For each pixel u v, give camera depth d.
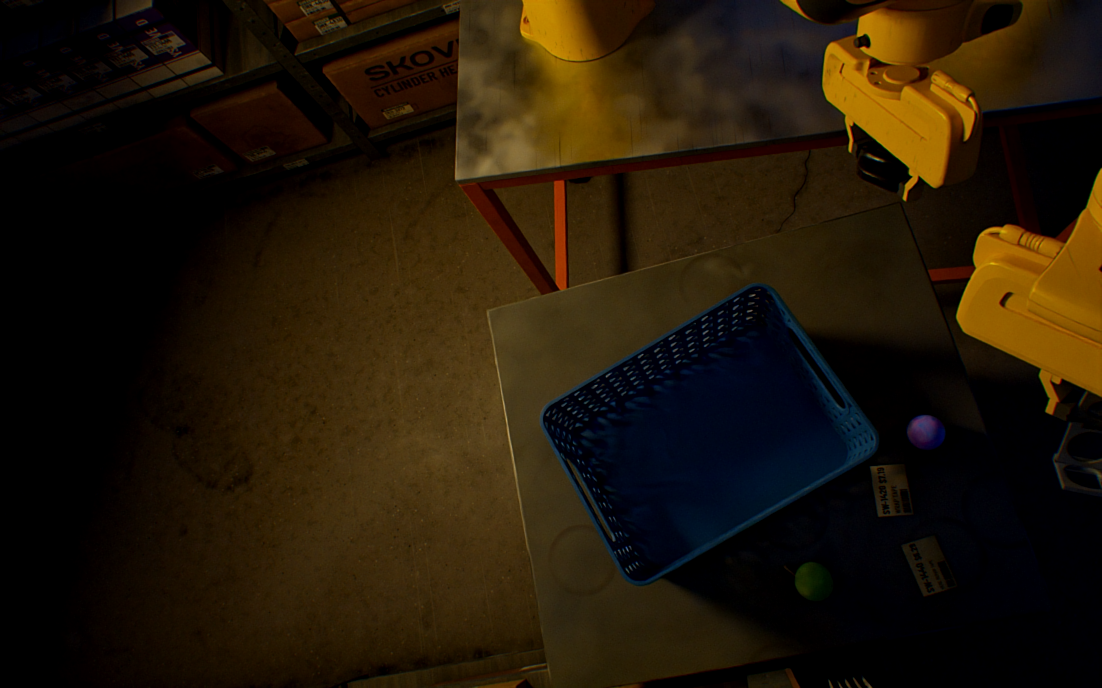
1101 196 0.386
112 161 1.847
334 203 2.009
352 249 1.954
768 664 0.768
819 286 0.819
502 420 1.724
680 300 0.852
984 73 0.851
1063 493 1.415
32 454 2.013
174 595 1.795
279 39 1.541
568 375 0.858
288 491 1.801
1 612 1.896
